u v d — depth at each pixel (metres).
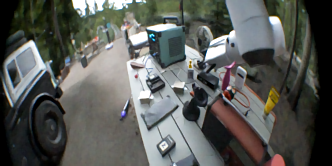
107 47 4.933
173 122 0.366
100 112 1.535
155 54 0.694
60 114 1.100
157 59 0.707
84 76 3.055
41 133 0.498
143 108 0.439
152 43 0.711
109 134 1.204
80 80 2.893
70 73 4.395
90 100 1.846
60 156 0.861
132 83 0.597
